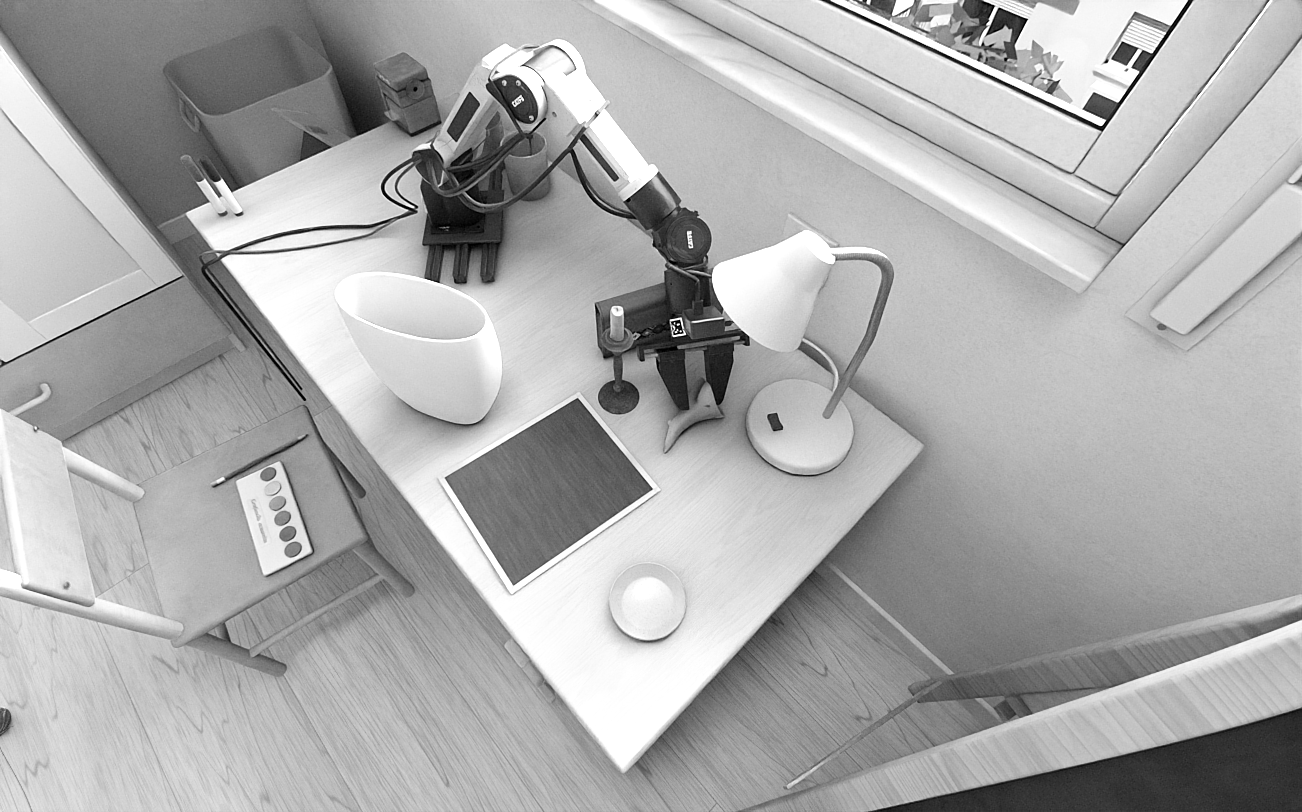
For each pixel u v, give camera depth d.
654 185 0.749
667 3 0.853
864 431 0.875
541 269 1.034
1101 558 0.785
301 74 1.808
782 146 0.790
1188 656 0.447
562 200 1.130
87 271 1.298
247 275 1.012
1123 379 0.632
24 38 1.414
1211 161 0.480
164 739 1.185
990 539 0.920
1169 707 0.373
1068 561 0.830
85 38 1.494
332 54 1.863
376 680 1.253
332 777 1.158
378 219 1.092
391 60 1.163
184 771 1.156
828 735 1.217
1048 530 0.825
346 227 1.074
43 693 1.221
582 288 1.012
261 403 1.610
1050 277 0.628
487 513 0.790
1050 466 0.763
